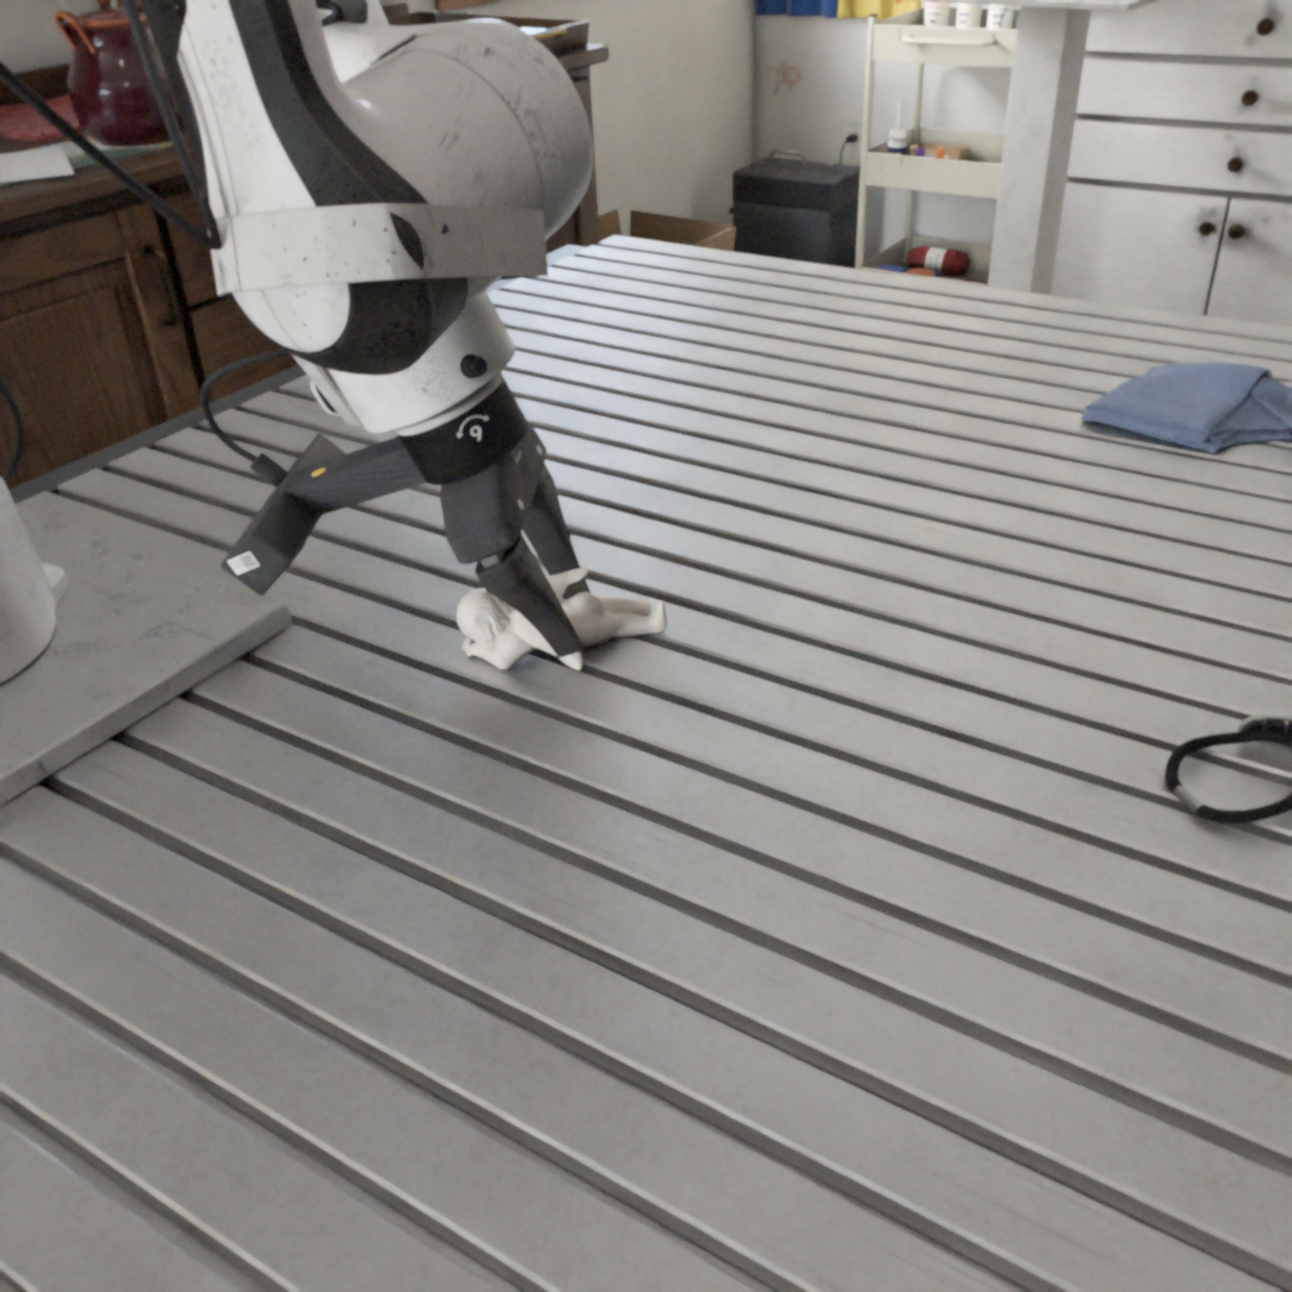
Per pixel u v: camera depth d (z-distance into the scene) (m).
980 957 0.529
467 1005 0.518
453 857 0.592
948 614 0.752
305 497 0.684
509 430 0.653
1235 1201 0.436
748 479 0.914
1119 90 2.787
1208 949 0.533
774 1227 0.433
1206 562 0.791
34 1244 0.439
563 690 0.701
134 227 1.650
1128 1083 0.476
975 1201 0.438
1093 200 2.920
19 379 1.581
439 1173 0.454
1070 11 2.457
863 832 0.608
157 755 0.680
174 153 1.669
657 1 3.206
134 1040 0.520
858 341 1.139
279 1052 0.502
